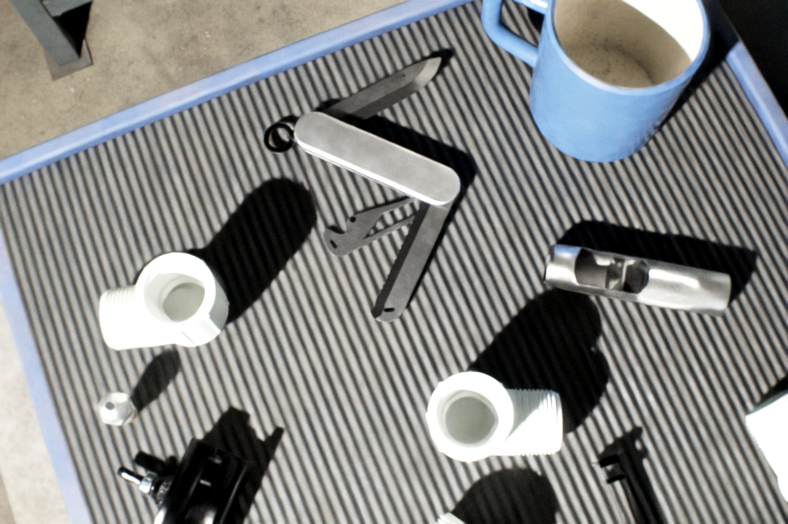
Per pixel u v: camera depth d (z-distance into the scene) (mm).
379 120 549
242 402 503
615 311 513
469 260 523
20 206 539
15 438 559
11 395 567
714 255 521
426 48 561
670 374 502
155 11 1700
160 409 503
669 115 546
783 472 464
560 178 536
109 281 524
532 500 485
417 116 549
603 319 512
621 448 492
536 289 518
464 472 490
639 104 456
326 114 544
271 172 541
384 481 490
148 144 548
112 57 1675
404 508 485
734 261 519
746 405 496
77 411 503
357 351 510
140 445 497
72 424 501
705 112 546
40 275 526
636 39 532
